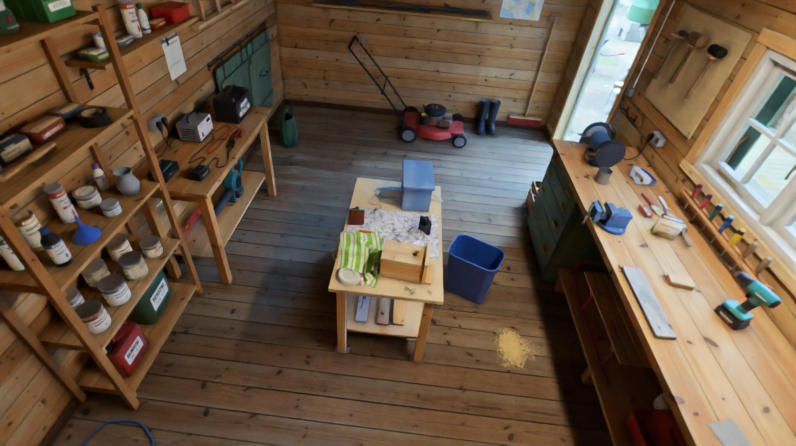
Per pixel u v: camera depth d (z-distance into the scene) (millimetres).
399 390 2355
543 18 4316
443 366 2492
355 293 2075
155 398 2226
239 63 3618
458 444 2144
